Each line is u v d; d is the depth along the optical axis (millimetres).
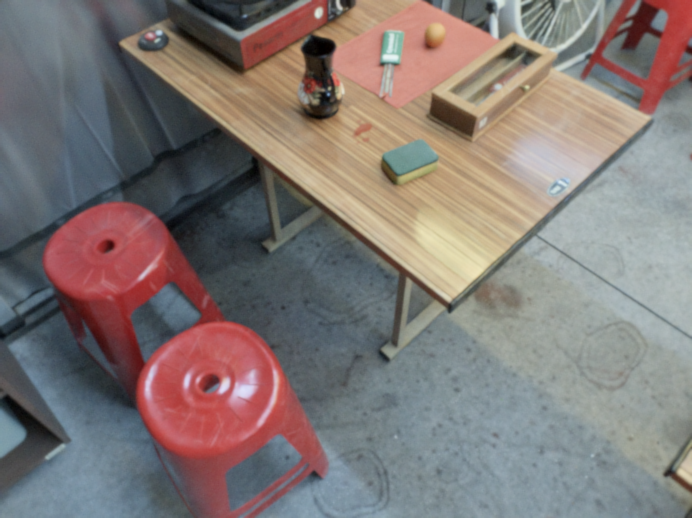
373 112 1232
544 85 1276
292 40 1364
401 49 1344
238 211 2058
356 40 1388
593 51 2404
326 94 1166
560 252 1936
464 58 1338
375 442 1558
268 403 1144
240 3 1280
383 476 1505
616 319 1771
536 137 1178
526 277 1869
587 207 2041
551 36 2444
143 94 2002
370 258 1924
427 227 1041
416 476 1503
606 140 1169
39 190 1918
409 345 1730
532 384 1649
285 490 1375
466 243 1018
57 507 1473
